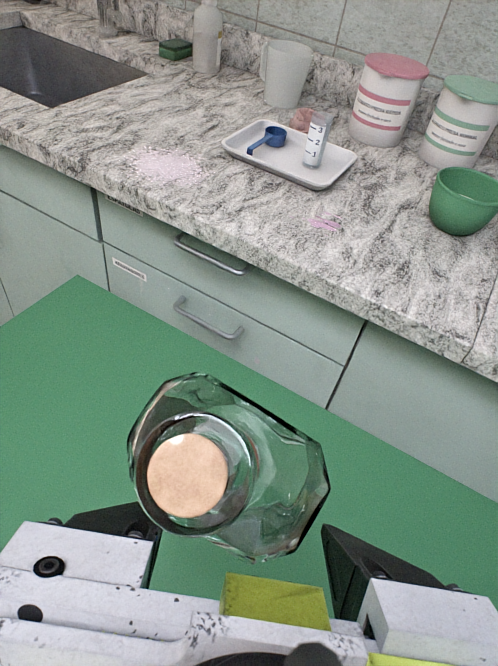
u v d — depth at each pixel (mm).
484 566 510
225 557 481
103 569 133
